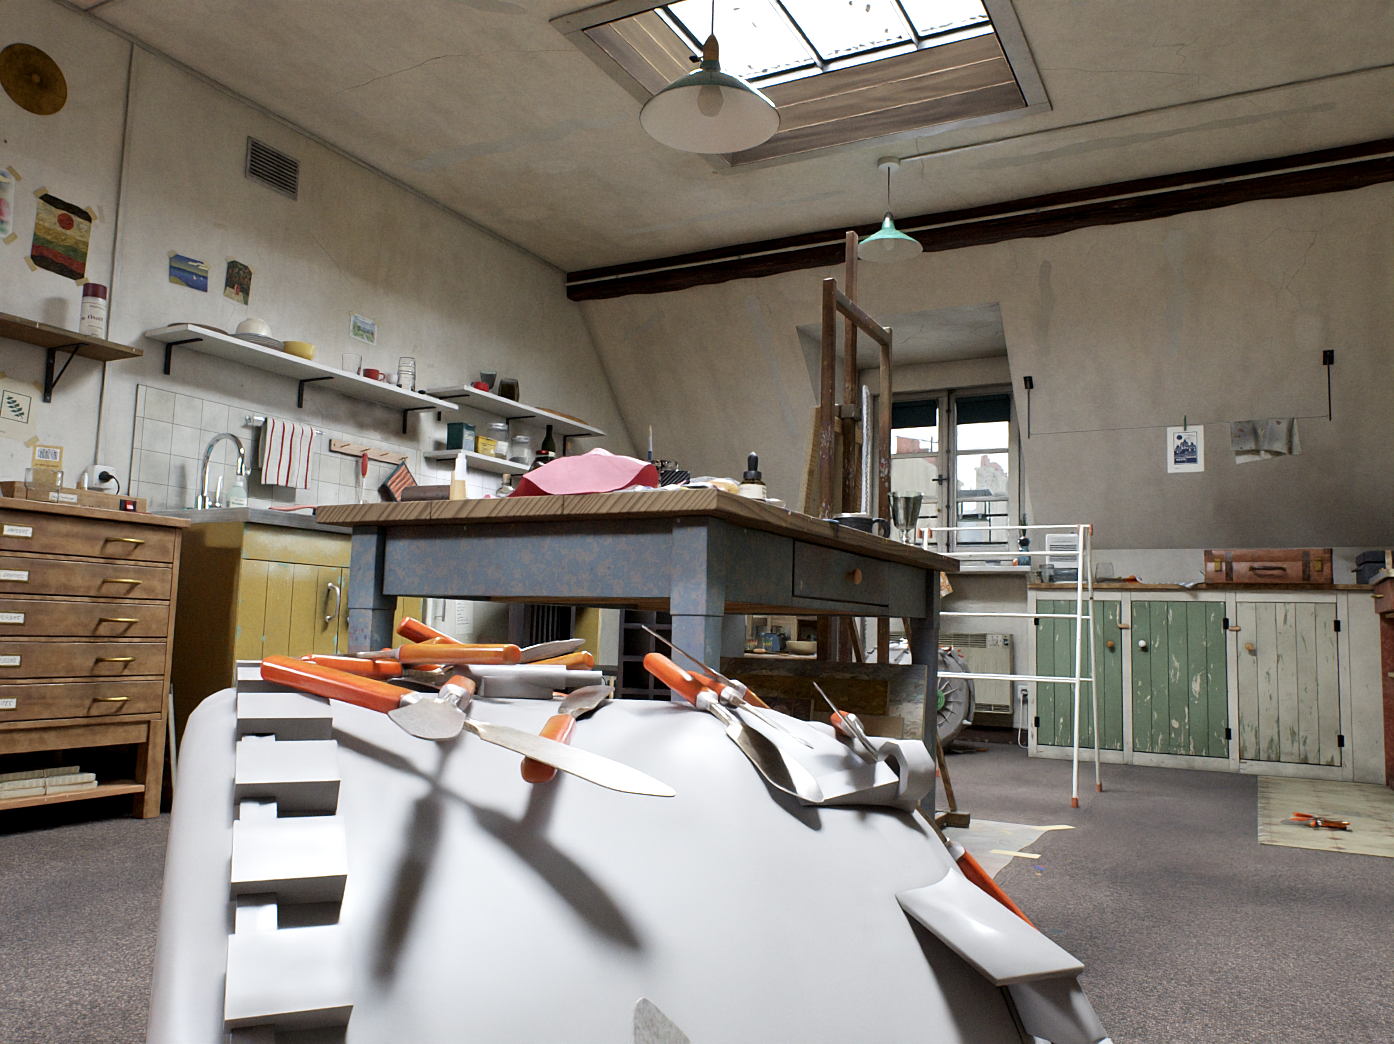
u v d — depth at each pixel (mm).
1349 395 4607
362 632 1728
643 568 1508
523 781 406
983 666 5648
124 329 3483
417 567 1709
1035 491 5487
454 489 1637
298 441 4016
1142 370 4886
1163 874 2556
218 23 3434
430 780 392
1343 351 4507
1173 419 4972
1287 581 4579
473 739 431
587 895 363
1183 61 3498
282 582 3323
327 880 323
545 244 5334
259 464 3905
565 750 377
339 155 4328
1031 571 5525
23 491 2752
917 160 4279
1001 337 5532
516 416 5217
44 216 3258
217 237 3806
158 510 3568
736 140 2348
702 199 4725
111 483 3390
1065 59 3506
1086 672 4978
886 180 4474
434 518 1619
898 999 375
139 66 3552
